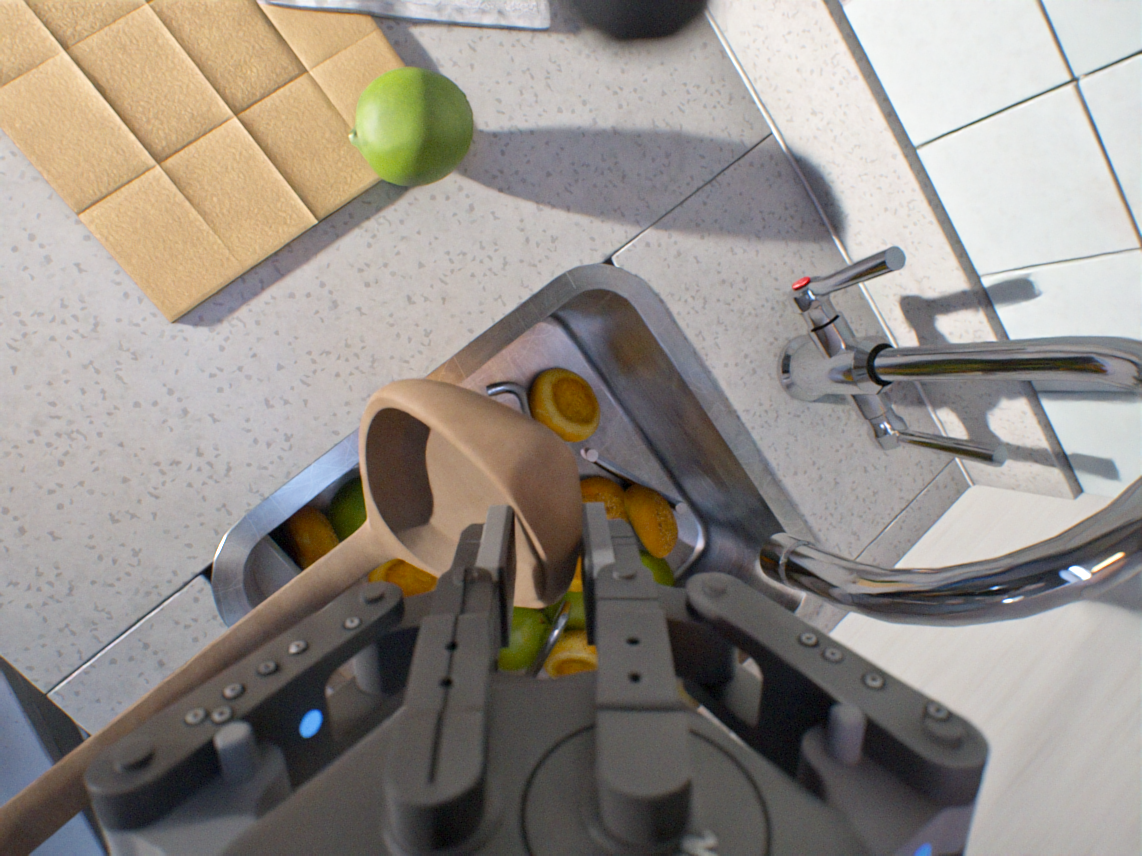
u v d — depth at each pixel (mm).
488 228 421
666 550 598
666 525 591
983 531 520
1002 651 424
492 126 417
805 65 425
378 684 127
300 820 79
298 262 387
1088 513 470
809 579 288
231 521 385
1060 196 357
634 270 455
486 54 413
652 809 73
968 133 375
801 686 105
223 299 376
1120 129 312
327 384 397
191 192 363
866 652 494
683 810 75
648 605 123
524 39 420
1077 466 473
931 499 557
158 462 371
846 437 524
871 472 534
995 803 352
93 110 345
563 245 438
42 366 350
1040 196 366
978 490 562
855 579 264
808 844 75
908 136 412
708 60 462
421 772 76
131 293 361
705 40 460
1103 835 309
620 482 644
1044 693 384
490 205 421
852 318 517
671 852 74
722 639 126
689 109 460
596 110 439
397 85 340
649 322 461
